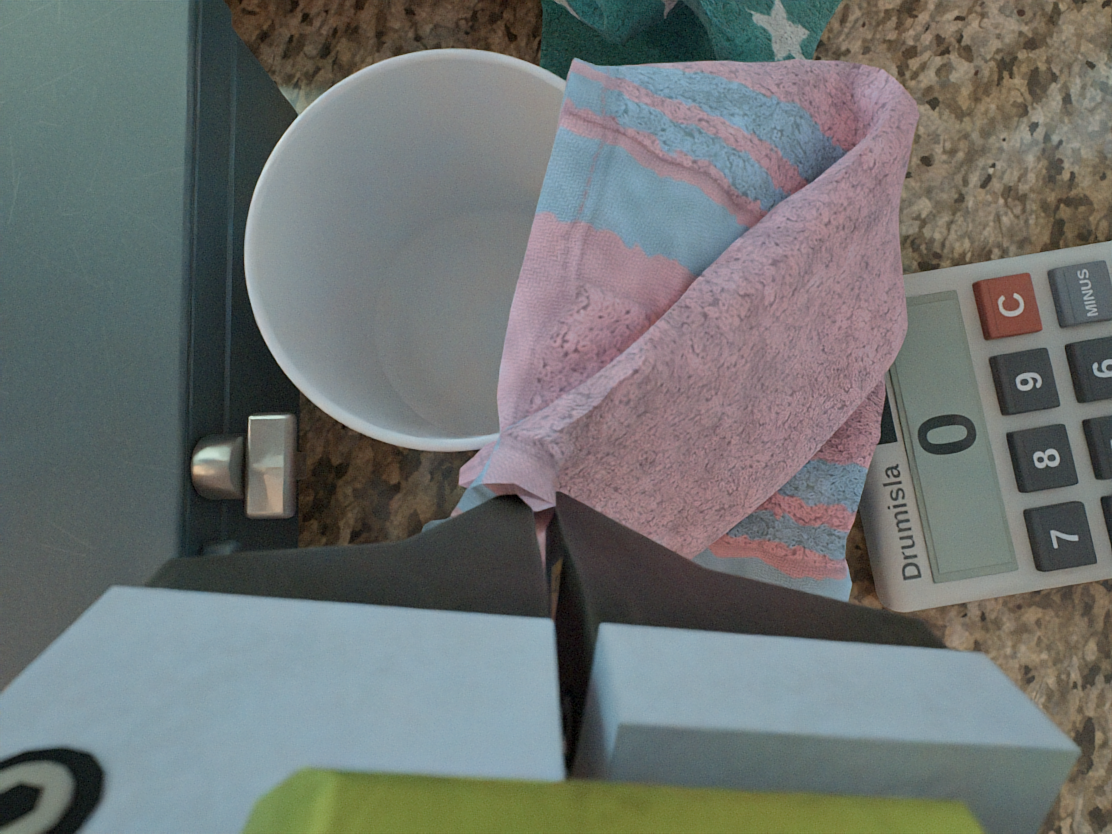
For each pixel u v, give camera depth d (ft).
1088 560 0.607
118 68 0.493
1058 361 0.633
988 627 0.663
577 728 0.200
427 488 0.682
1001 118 0.709
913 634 0.212
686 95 0.446
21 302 0.478
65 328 0.476
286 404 0.647
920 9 0.721
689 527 0.529
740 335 0.406
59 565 0.462
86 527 0.464
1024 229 0.698
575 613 0.228
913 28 0.719
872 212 0.471
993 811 0.166
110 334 0.475
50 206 0.484
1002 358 0.624
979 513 0.618
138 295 0.478
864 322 0.528
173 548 0.462
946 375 0.629
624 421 0.372
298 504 0.670
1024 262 0.644
